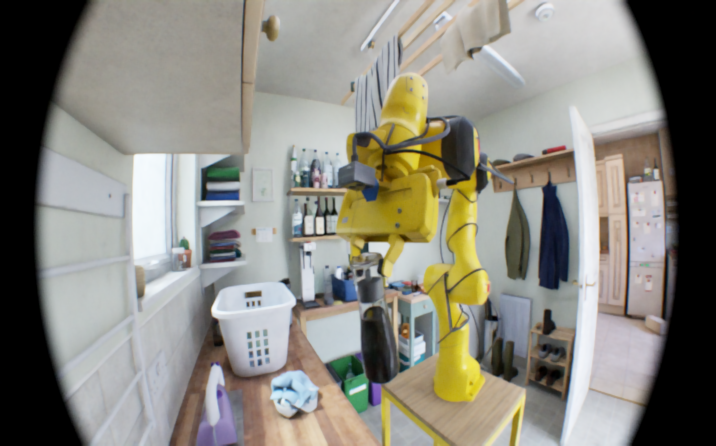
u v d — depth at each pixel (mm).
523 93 2023
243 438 561
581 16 994
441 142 402
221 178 1396
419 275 2642
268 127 2025
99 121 254
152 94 243
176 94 259
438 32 976
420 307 2137
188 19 160
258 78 1783
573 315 1751
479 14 775
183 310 855
